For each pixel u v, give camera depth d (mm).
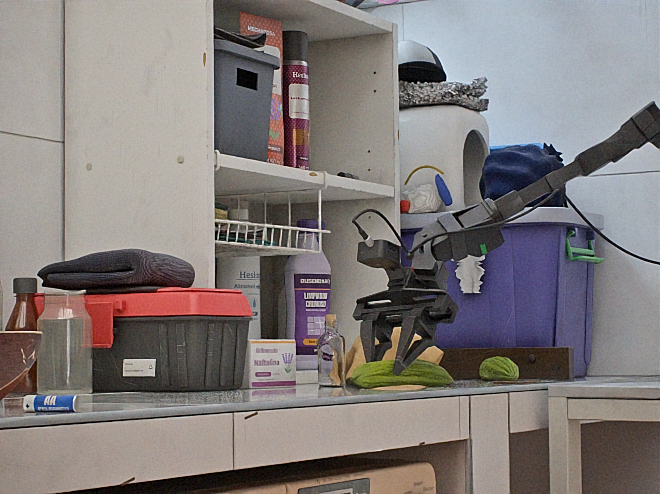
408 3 3046
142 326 2019
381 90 2727
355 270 2733
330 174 2767
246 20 2472
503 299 2651
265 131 2375
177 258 2129
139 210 2246
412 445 1836
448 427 1925
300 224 2640
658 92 2797
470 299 2683
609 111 2839
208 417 1465
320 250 2484
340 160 2759
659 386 2051
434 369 2130
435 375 2133
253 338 2589
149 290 2050
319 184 2485
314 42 2797
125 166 2262
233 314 2048
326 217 2767
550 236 2627
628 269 2806
